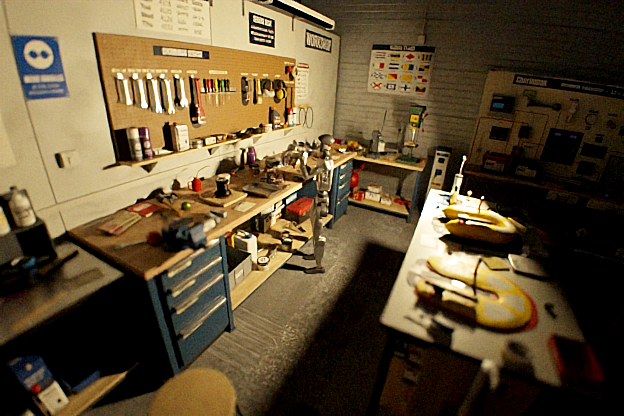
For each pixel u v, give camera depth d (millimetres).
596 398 809
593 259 3306
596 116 2871
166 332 1523
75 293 1183
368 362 1936
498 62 3401
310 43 3424
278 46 2900
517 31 3187
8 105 1182
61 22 1277
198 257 1603
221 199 2033
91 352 1542
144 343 1829
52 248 1403
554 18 2967
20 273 1192
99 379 1436
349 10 3959
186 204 1846
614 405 1621
